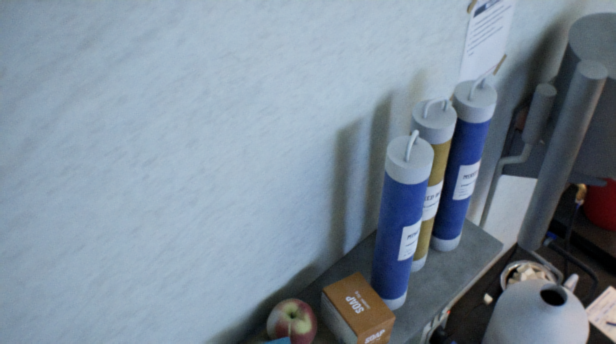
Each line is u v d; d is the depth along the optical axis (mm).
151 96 709
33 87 597
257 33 778
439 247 1275
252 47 784
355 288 1129
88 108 656
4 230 656
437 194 1114
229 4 721
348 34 910
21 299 722
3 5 535
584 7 1532
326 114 975
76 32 600
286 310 1109
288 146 947
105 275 805
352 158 1100
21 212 661
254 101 839
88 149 683
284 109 894
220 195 890
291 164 977
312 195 1068
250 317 1132
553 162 1397
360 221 1248
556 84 1456
